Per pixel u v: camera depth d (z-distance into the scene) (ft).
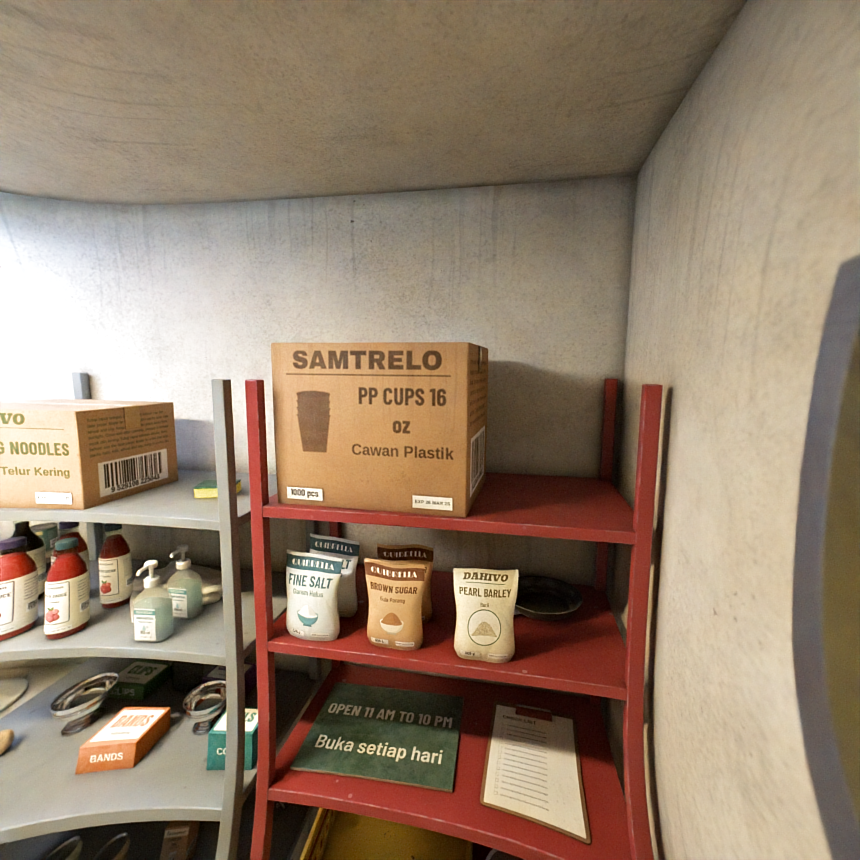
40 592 4.674
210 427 5.105
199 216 4.811
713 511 2.182
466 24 2.339
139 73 2.892
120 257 5.043
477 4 2.246
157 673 5.083
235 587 3.584
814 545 1.471
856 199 1.468
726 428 2.070
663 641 2.877
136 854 5.042
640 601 2.979
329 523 4.861
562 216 4.143
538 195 4.160
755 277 1.885
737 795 2.130
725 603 2.051
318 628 3.538
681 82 2.861
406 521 3.227
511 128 3.223
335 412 3.308
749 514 1.852
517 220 4.220
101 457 3.909
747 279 1.946
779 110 1.933
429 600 3.799
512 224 4.233
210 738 4.077
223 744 4.072
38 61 3.041
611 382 4.143
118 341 5.185
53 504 3.845
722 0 2.433
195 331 4.990
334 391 3.290
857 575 1.441
